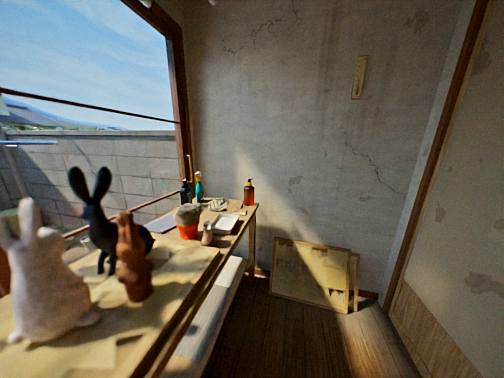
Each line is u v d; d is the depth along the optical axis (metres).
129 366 0.302
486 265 0.606
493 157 0.613
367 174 1.056
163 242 0.676
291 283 1.246
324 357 0.910
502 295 0.555
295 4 0.924
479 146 0.663
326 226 1.212
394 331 1.041
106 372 0.311
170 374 0.676
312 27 0.932
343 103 0.989
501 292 0.558
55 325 0.325
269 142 1.157
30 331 0.309
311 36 0.944
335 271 1.183
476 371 0.608
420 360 0.850
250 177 1.260
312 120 1.054
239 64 1.075
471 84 0.715
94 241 0.460
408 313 0.969
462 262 0.689
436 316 0.784
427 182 0.887
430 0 0.794
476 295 0.630
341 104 0.993
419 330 0.883
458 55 0.768
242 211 1.028
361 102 0.966
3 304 0.435
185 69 1.134
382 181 1.045
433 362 0.788
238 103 1.140
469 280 0.658
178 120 1.149
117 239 0.495
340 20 0.894
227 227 0.824
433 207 0.852
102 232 0.464
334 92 0.986
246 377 0.827
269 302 1.220
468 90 0.725
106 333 0.353
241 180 1.285
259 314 1.133
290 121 1.088
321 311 1.161
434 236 0.832
